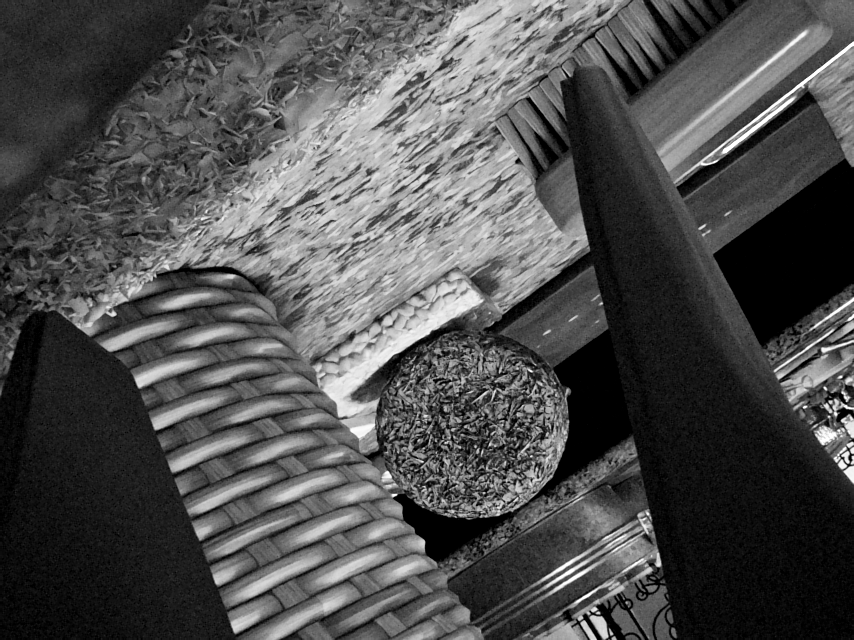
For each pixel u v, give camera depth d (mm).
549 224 726
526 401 703
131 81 120
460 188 588
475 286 736
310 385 516
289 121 137
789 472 64
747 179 864
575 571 2823
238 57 126
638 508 3267
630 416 72
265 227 501
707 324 72
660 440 69
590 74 88
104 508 106
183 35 121
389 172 523
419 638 453
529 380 704
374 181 522
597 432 2834
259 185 155
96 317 157
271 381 488
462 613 494
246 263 524
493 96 511
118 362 115
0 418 103
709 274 88
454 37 443
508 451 704
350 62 132
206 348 477
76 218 135
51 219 134
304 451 478
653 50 496
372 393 777
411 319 699
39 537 98
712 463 67
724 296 90
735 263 2753
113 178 133
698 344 71
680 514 66
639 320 74
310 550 447
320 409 507
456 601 506
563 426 715
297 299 599
